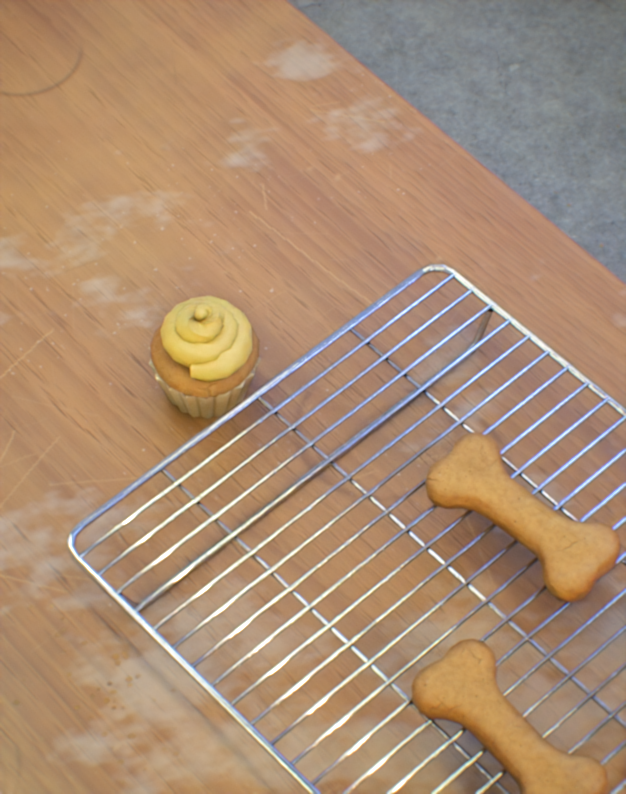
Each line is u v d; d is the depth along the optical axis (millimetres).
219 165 1292
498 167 2486
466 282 1208
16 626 1124
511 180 2475
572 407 1198
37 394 1203
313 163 1293
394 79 2559
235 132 1306
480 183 1284
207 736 1090
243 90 1324
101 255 1256
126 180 1286
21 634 1122
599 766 1036
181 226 1267
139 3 1364
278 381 1173
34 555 1147
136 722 1094
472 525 1157
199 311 1156
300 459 1180
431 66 2570
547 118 2526
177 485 1137
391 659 1114
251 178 1287
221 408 1183
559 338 1223
